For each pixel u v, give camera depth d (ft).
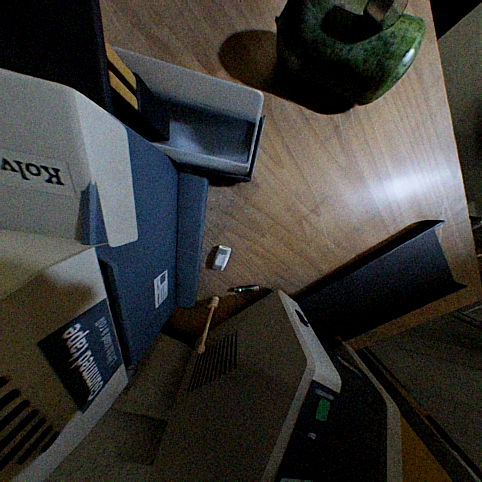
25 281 0.182
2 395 0.181
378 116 0.553
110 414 0.675
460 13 1.036
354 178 0.647
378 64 0.392
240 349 0.662
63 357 0.246
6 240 0.232
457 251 0.863
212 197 0.649
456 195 0.709
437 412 2.918
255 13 0.428
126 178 0.302
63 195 0.244
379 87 0.432
